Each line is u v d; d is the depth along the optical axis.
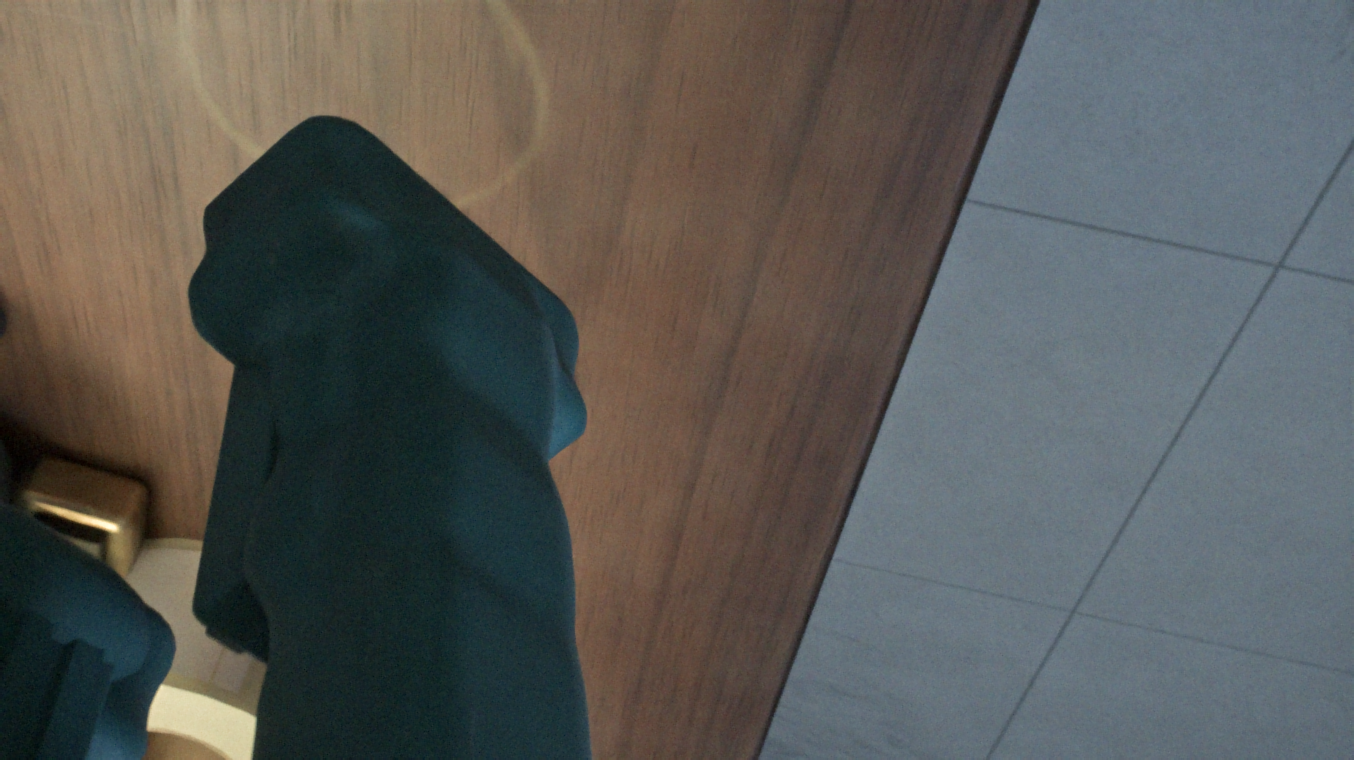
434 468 0.094
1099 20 1.383
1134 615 1.983
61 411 0.464
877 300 0.383
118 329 0.433
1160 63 1.406
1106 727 2.171
